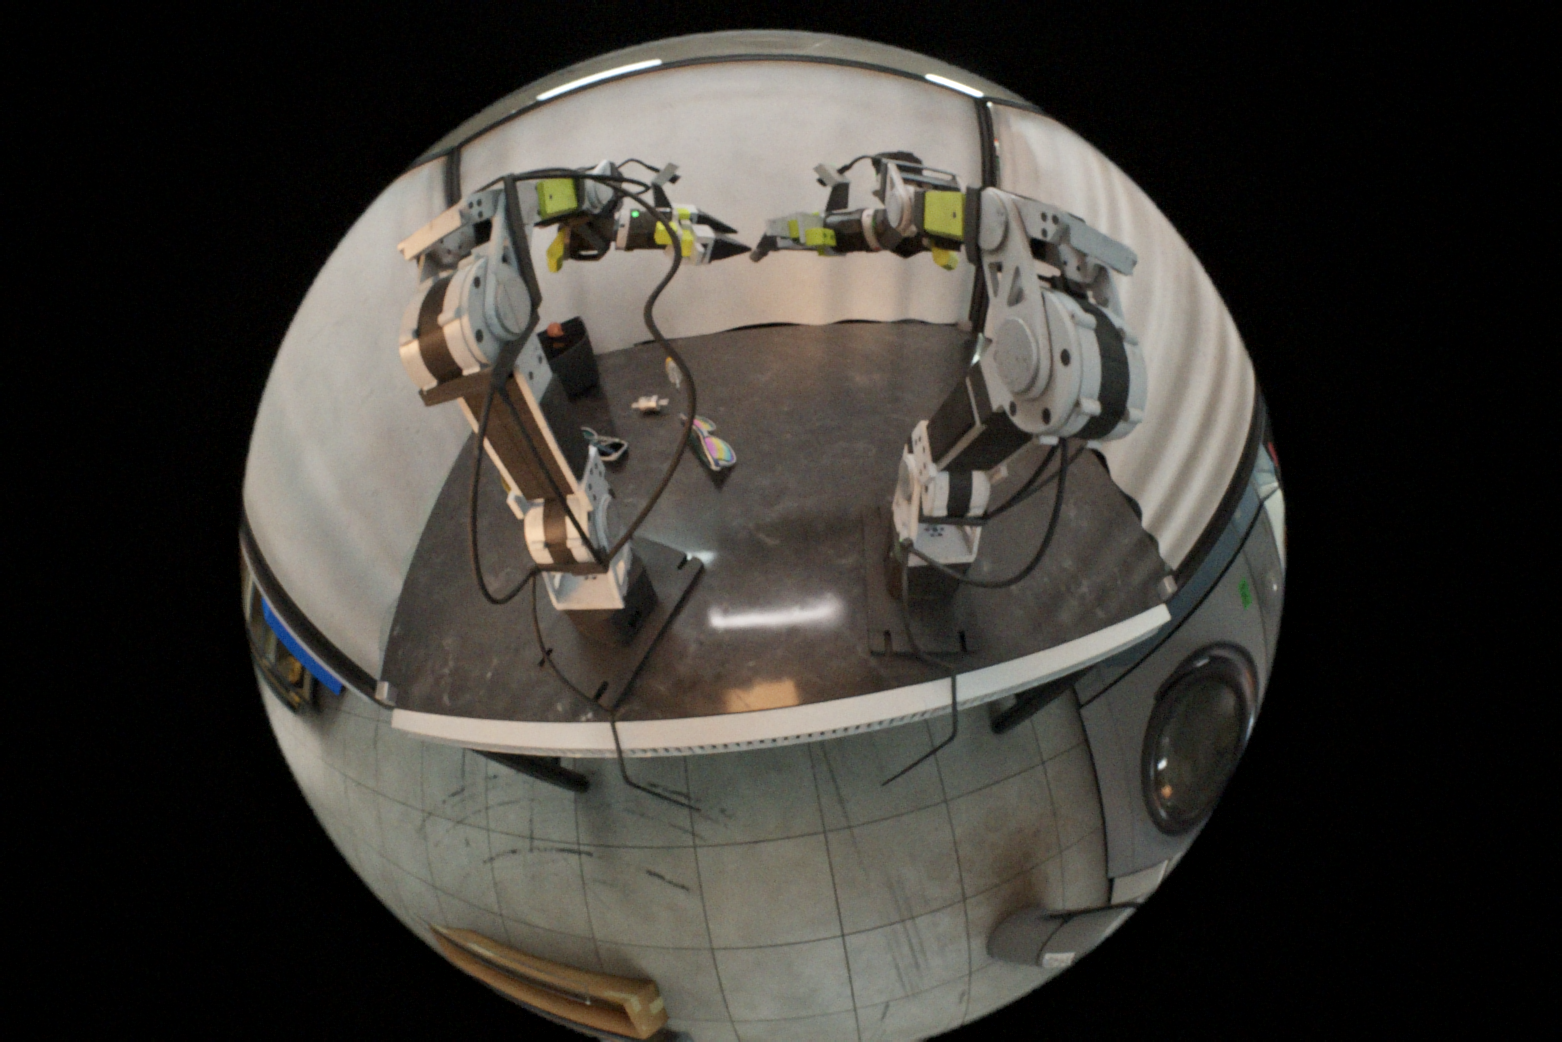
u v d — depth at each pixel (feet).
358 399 1.392
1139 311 1.340
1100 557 1.654
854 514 1.890
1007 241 0.499
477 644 1.565
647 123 1.644
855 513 1.894
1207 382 0.947
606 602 1.343
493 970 1.444
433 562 1.866
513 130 1.237
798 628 1.570
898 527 1.475
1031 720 3.432
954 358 2.794
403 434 1.886
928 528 1.459
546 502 1.170
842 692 1.408
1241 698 0.919
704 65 1.164
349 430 1.336
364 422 1.481
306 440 0.957
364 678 1.239
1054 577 1.614
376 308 1.295
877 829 3.018
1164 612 1.422
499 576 1.785
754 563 1.759
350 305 1.032
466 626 1.621
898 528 1.476
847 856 2.889
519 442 0.954
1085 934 0.828
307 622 0.884
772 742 1.447
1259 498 0.939
